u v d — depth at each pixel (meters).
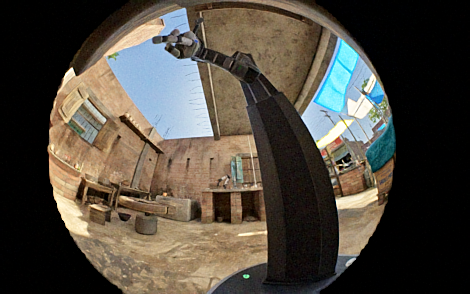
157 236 0.823
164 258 0.442
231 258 0.557
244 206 2.560
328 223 0.137
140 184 2.569
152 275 0.217
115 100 1.642
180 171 3.294
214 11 0.767
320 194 0.190
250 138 3.787
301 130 0.303
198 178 3.122
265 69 1.757
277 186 0.282
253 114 0.480
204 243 0.867
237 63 0.311
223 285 0.139
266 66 1.689
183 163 3.449
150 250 0.488
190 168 3.327
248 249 0.696
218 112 2.964
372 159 0.357
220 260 0.530
